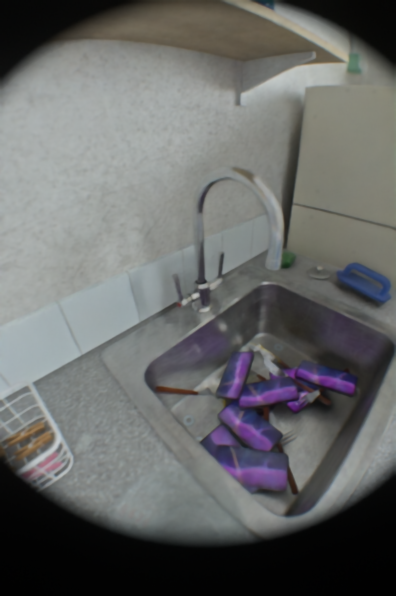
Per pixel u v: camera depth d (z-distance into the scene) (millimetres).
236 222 750
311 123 694
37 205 369
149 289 585
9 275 374
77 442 357
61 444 352
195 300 591
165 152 495
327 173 722
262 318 788
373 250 708
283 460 445
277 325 778
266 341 790
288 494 428
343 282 672
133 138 438
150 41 362
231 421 552
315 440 519
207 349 634
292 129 778
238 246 781
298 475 458
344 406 584
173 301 661
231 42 386
